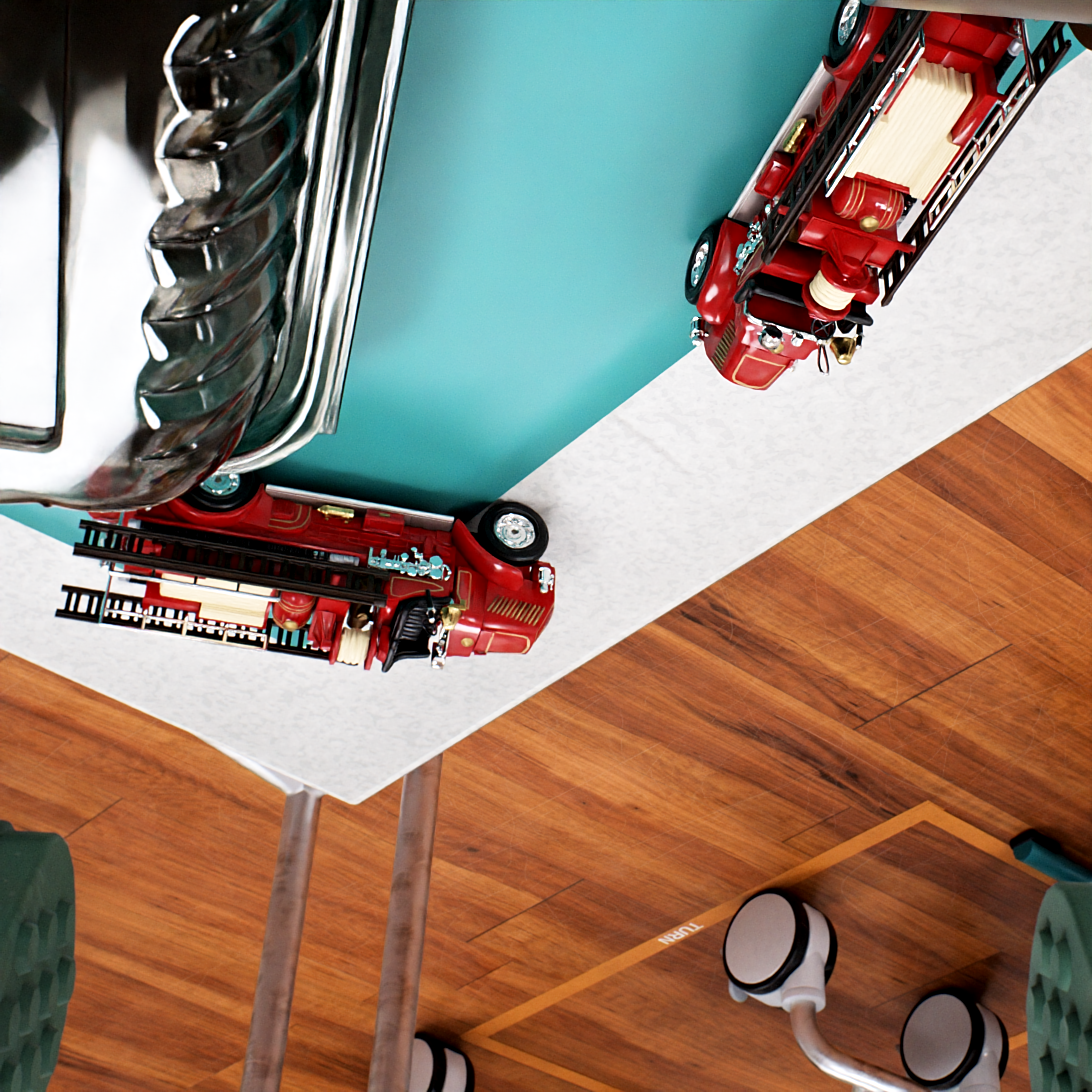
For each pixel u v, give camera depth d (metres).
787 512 0.524
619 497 0.521
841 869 2.138
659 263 0.460
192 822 2.093
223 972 2.321
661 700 1.924
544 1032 2.414
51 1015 0.130
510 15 0.412
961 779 2.012
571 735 1.969
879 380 0.488
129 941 2.273
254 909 2.218
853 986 2.320
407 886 1.394
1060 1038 0.128
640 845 2.110
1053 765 1.992
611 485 0.517
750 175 0.441
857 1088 2.032
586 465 0.512
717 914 2.208
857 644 1.856
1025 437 1.653
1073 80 0.423
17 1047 0.124
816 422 0.499
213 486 0.500
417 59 0.420
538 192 0.446
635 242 0.456
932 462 1.676
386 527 0.509
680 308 0.470
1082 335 0.476
